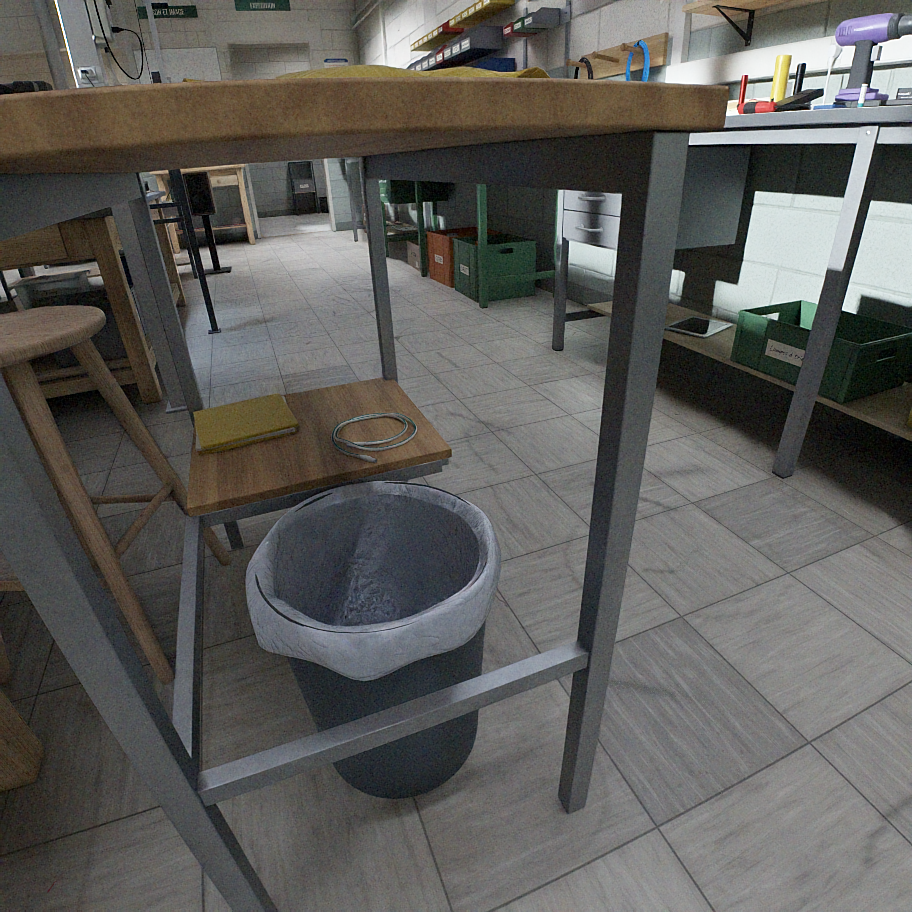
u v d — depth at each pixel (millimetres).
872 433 1669
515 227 3745
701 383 2075
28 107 206
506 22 3240
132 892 660
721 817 719
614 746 823
